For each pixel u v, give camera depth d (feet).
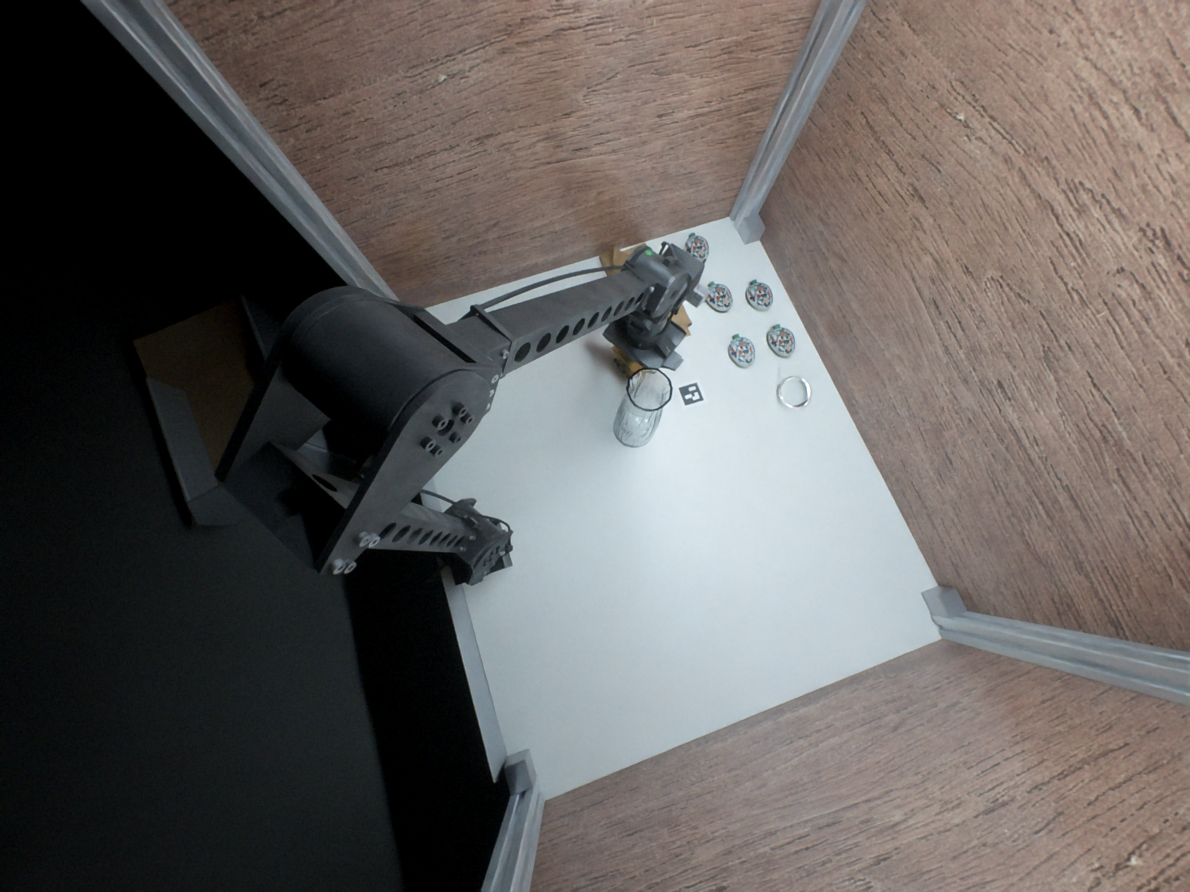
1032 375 1.554
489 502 2.415
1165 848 0.992
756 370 2.615
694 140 2.182
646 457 2.482
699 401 2.564
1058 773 1.267
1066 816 1.138
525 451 2.487
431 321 0.802
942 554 2.225
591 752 2.123
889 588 2.315
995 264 1.551
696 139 2.181
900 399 2.156
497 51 1.517
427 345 0.666
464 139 1.774
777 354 2.641
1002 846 1.120
